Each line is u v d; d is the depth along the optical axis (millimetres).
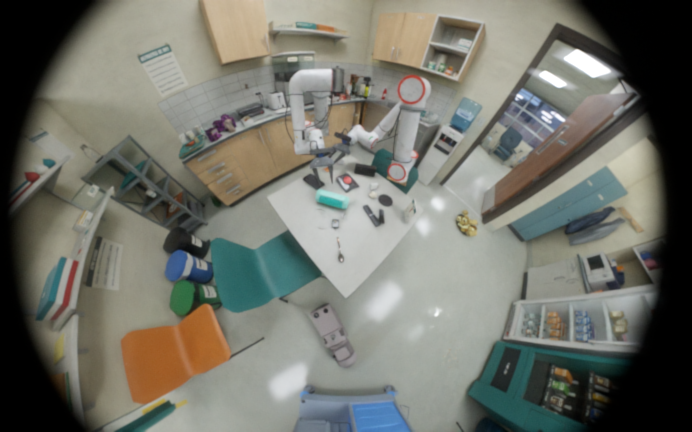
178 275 722
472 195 1986
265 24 516
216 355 489
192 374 368
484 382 523
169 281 735
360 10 790
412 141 550
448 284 1197
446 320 1001
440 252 1395
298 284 790
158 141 727
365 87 1500
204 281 1023
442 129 1262
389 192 840
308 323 1010
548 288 671
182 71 507
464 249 1418
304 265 857
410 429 286
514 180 1245
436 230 1550
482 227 1617
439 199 1839
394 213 757
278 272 827
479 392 464
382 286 1204
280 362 805
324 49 1119
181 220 1242
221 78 787
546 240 1080
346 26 942
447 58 819
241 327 918
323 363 832
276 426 466
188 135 889
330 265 595
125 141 411
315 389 701
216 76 744
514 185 1196
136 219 625
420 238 1483
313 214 727
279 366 784
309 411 492
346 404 534
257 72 963
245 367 731
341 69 1264
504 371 462
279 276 814
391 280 1235
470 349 804
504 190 1404
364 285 1207
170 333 442
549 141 699
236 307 448
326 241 653
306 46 992
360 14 840
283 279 805
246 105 1179
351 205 770
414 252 1391
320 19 768
